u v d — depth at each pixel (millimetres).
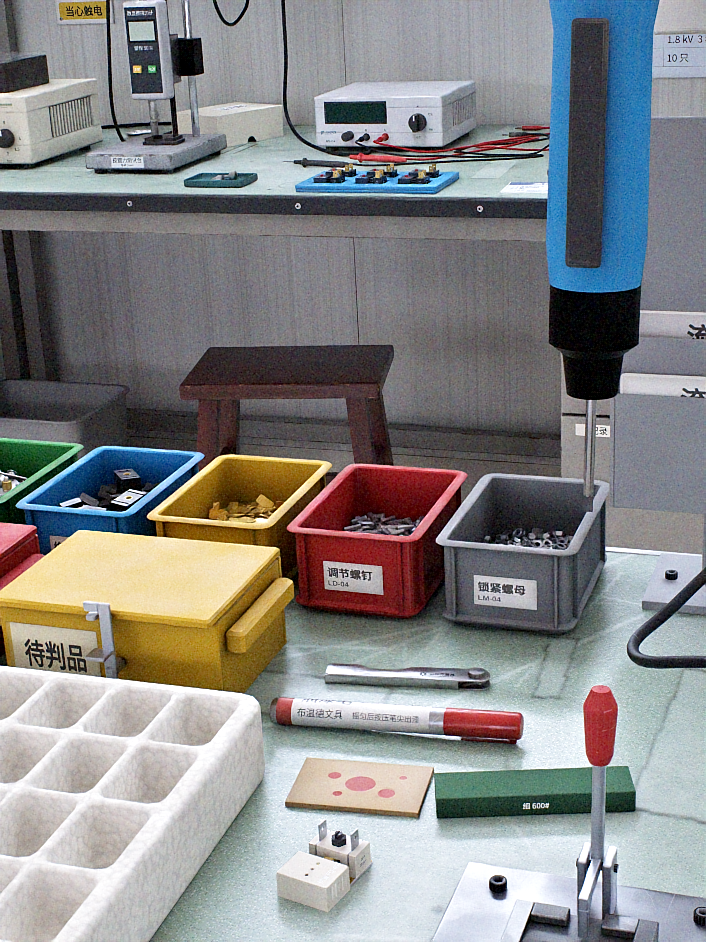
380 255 3107
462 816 783
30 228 2525
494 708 887
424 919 707
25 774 808
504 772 799
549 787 784
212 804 758
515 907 676
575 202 511
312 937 699
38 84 2781
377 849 761
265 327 3245
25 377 3419
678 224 931
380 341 3171
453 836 768
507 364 3098
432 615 1006
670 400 943
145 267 3289
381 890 729
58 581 923
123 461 1166
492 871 722
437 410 3182
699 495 957
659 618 830
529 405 3113
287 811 797
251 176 2431
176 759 775
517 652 951
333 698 908
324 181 2345
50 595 904
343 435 3197
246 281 3223
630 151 514
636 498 971
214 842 764
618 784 783
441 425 3191
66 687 850
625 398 951
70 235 3322
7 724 805
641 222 526
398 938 695
